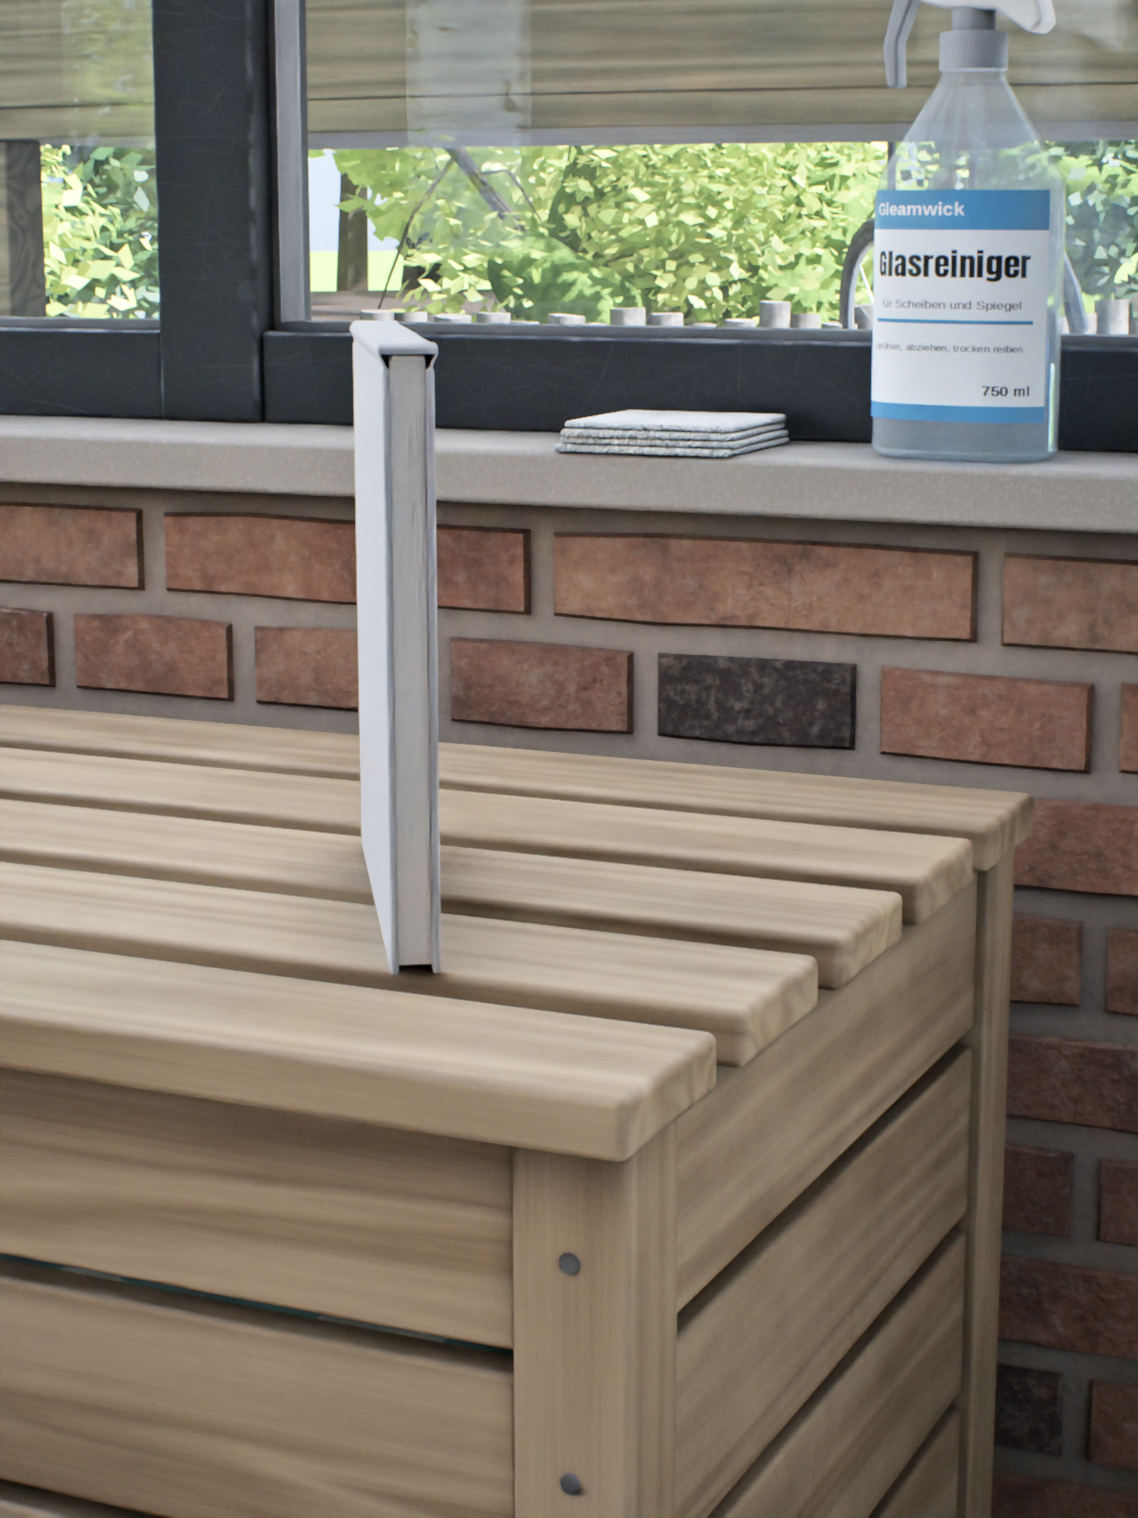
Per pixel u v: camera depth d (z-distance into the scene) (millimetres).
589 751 1477
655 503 1408
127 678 1590
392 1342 951
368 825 1120
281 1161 946
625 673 1456
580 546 1453
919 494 1348
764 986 971
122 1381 994
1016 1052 1403
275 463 1498
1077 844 1368
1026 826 1284
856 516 1364
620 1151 851
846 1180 1120
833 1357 1124
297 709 1550
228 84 1585
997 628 1369
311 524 1519
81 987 971
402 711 968
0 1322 1013
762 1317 1035
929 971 1209
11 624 1618
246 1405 972
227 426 1599
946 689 1383
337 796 1289
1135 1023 1377
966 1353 1321
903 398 1367
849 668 1403
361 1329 962
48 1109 985
